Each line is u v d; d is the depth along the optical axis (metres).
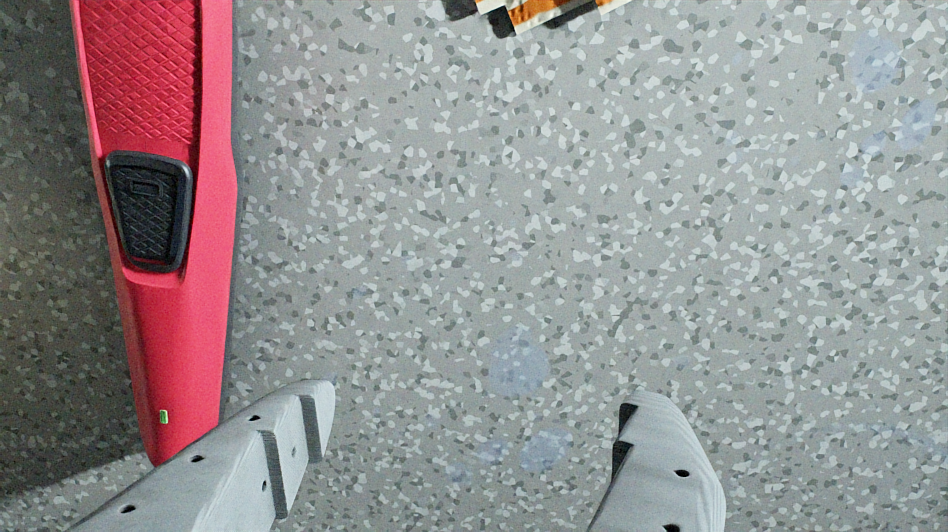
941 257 0.230
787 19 0.205
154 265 0.215
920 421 0.253
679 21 0.207
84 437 0.278
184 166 0.203
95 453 0.281
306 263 0.244
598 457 0.267
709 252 0.234
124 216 0.208
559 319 0.246
